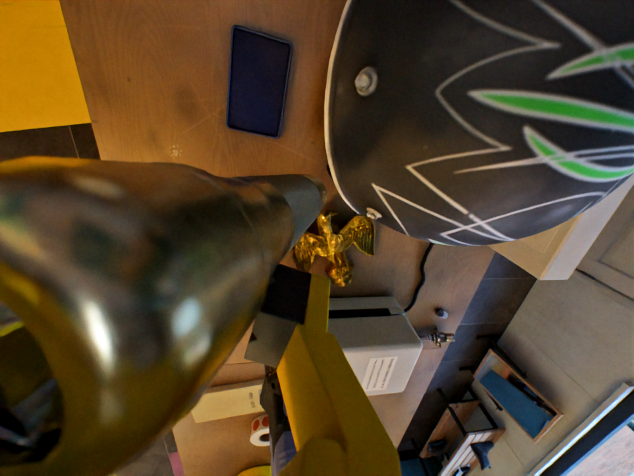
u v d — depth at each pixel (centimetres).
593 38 10.1
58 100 33.8
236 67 28.9
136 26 26.8
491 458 242.2
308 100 32.8
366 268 47.4
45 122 34.7
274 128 32.6
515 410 204.9
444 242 20.1
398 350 40.0
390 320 44.7
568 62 10.4
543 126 11.4
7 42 30.5
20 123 34.3
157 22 27.0
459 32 11.0
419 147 13.4
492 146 12.2
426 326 58.4
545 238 36.5
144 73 28.7
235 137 33.4
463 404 246.1
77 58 27.2
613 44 10.2
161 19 26.9
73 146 110.9
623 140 12.2
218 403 56.3
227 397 55.9
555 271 36.8
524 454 211.9
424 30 11.6
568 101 10.9
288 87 31.8
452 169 13.4
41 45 31.1
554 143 11.8
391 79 12.8
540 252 37.2
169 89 29.8
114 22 26.4
